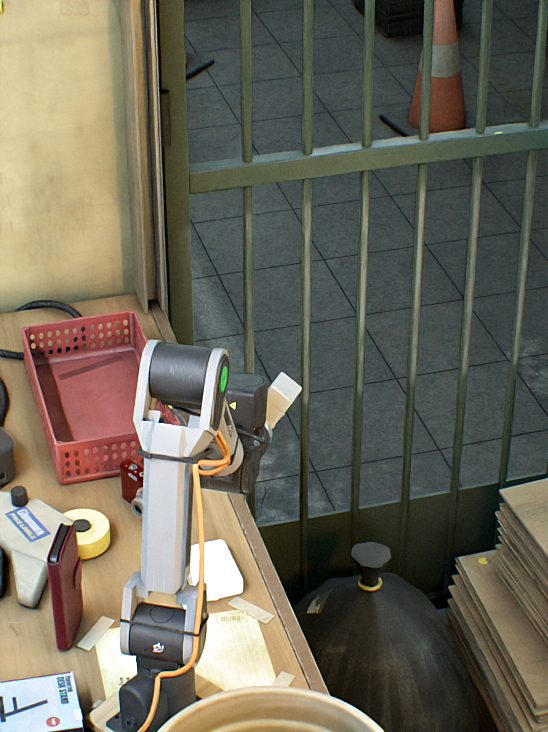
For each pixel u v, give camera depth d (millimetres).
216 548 2068
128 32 2322
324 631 2774
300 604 2848
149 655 1753
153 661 1764
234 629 1972
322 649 2760
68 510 2162
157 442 1674
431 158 2693
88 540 2067
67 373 2421
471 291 2873
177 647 1736
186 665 1736
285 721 1607
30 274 2567
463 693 2840
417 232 2777
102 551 2084
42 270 2569
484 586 3012
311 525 3073
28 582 2001
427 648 2759
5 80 2377
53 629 1972
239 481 1933
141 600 1780
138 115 2373
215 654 1936
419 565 3208
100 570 2062
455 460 3080
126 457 2207
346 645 2752
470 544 3215
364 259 2775
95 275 2600
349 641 2752
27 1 2319
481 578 3030
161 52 2454
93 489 2199
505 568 2988
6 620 1985
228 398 1975
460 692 2809
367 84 2595
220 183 2612
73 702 1815
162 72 2473
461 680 2838
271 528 3050
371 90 2603
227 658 1930
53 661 1926
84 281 2601
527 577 2913
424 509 3130
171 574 1719
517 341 2963
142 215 2466
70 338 2435
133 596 1745
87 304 2586
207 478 1941
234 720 1602
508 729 2881
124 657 1932
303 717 1601
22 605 2008
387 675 2724
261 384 1998
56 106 2423
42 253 2552
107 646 1947
